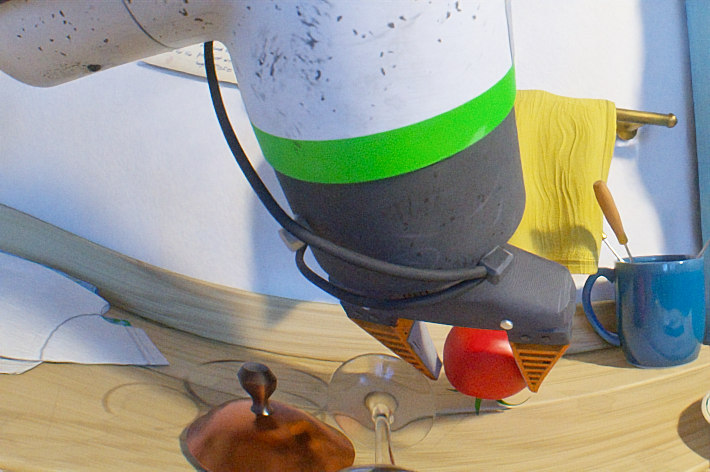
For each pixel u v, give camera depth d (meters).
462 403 0.222
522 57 0.454
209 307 0.195
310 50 0.086
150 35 0.070
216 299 0.202
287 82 0.087
